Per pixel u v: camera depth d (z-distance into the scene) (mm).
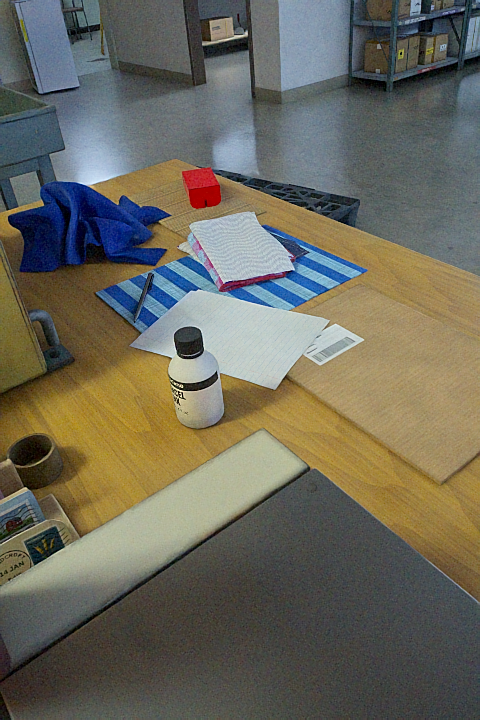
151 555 276
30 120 1671
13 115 1635
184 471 549
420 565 259
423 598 246
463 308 733
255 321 743
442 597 246
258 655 233
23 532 370
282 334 711
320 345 688
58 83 6196
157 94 5689
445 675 221
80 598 261
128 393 652
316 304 771
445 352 657
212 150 4042
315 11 4739
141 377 674
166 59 6106
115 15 6570
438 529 474
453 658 226
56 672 234
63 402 649
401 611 243
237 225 920
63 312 812
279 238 932
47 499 523
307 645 235
